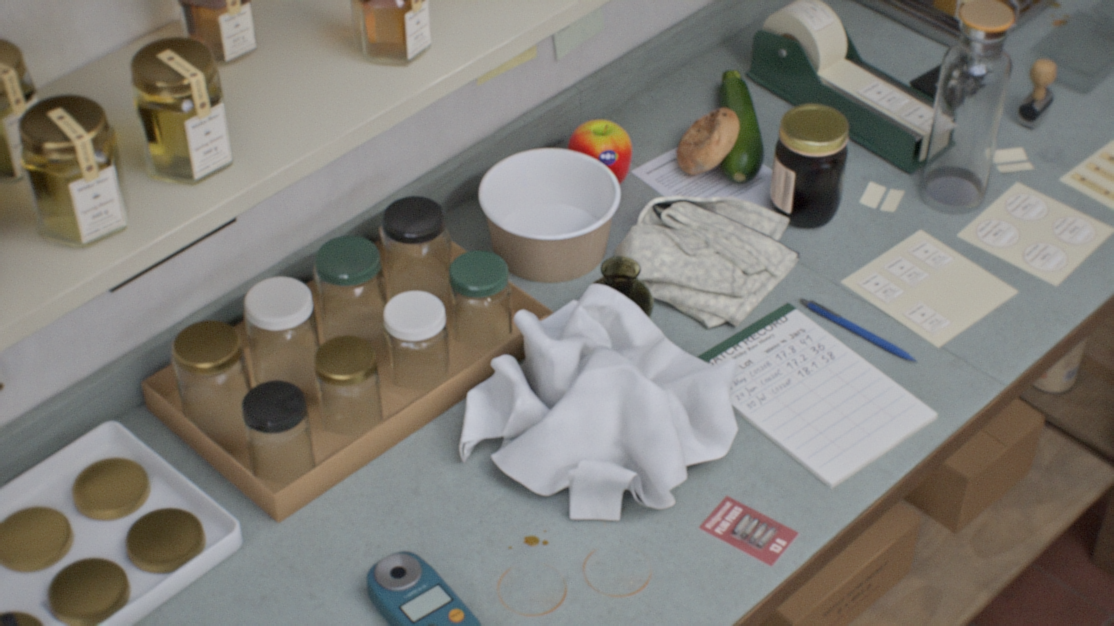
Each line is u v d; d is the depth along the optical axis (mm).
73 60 1606
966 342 1935
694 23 2254
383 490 1784
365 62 1614
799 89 2209
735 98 2178
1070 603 2810
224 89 1585
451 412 1859
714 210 2068
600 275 2008
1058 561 2868
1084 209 2091
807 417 1846
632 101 2234
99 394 1815
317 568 1714
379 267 1878
